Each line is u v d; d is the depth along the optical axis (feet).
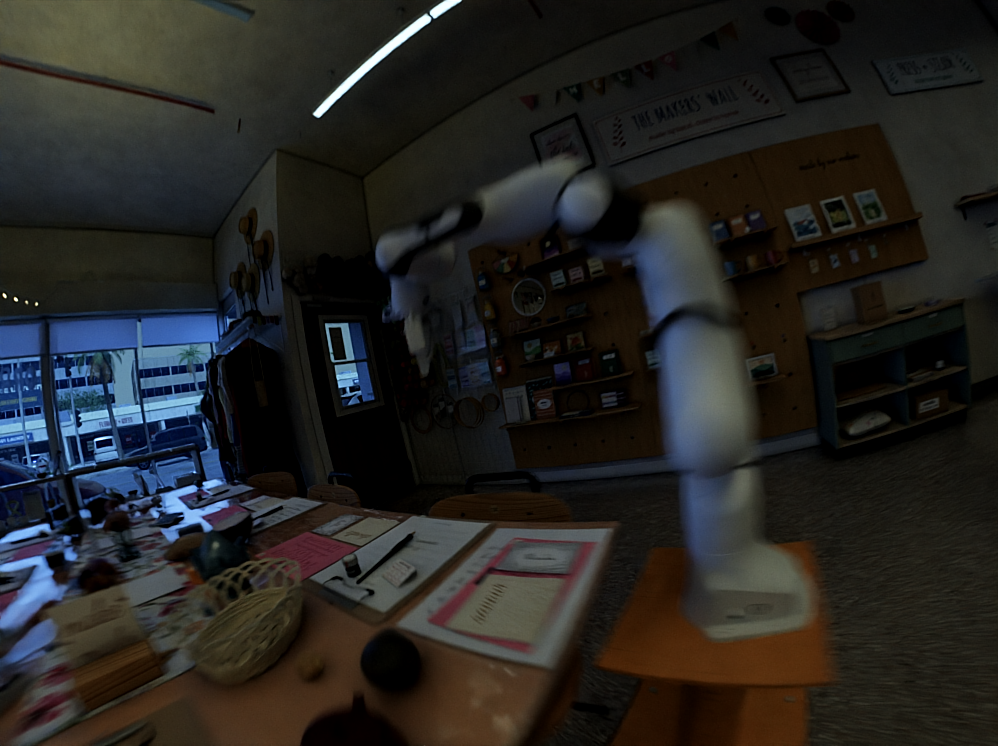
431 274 2.291
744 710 1.559
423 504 9.636
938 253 3.790
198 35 3.980
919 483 2.786
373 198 12.118
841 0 3.535
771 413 6.324
